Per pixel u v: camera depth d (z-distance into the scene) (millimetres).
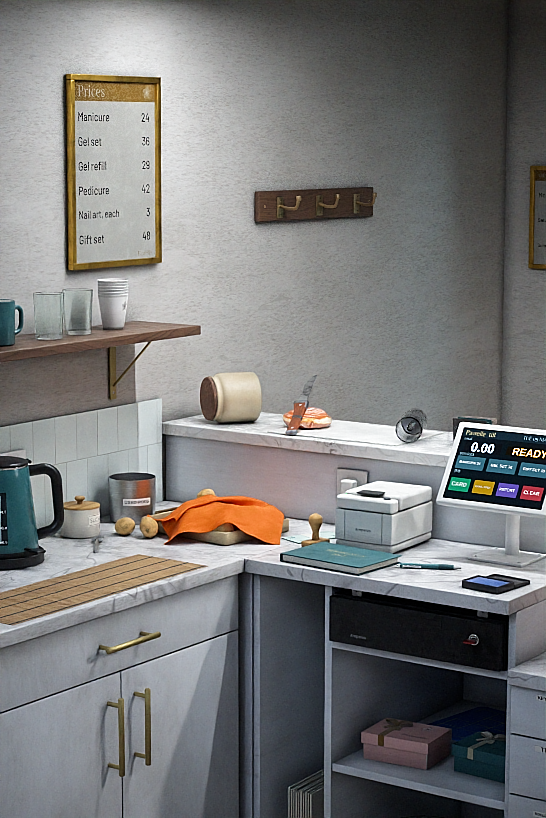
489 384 6052
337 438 4403
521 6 5921
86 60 4334
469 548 4165
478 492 4007
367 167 5351
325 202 5159
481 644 3758
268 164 4956
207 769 4042
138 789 3850
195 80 4672
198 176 4715
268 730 4166
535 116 5938
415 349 5653
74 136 4296
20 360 4239
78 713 3674
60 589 3776
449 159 5724
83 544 4199
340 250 5273
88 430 4437
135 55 4475
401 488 4194
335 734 4042
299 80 5039
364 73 5297
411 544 4156
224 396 4587
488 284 5990
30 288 4246
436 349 5756
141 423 4597
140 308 4572
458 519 4225
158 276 4619
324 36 5119
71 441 4390
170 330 4350
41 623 3540
